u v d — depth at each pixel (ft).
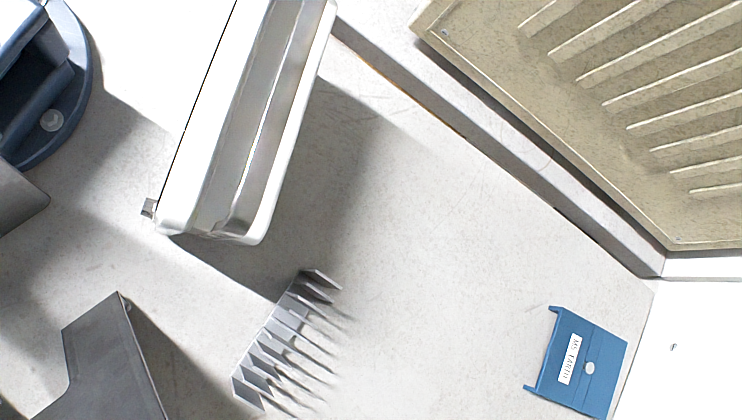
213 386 0.954
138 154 0.953
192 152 0.598
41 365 0.838
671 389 1.227
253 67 0.723
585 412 1.234
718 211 1.131
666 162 1.089
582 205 1.388
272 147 0.623
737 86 0.786
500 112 1.312
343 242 1.096
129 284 0.918
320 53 0.783
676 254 1.481
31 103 0.776
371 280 1.110
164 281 0.944
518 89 1.156
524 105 1.200
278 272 1.032
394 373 1.104
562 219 1.351
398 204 1.160
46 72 0.787
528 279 1.280
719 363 1.139
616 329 1.387
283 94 0.636
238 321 0.989
